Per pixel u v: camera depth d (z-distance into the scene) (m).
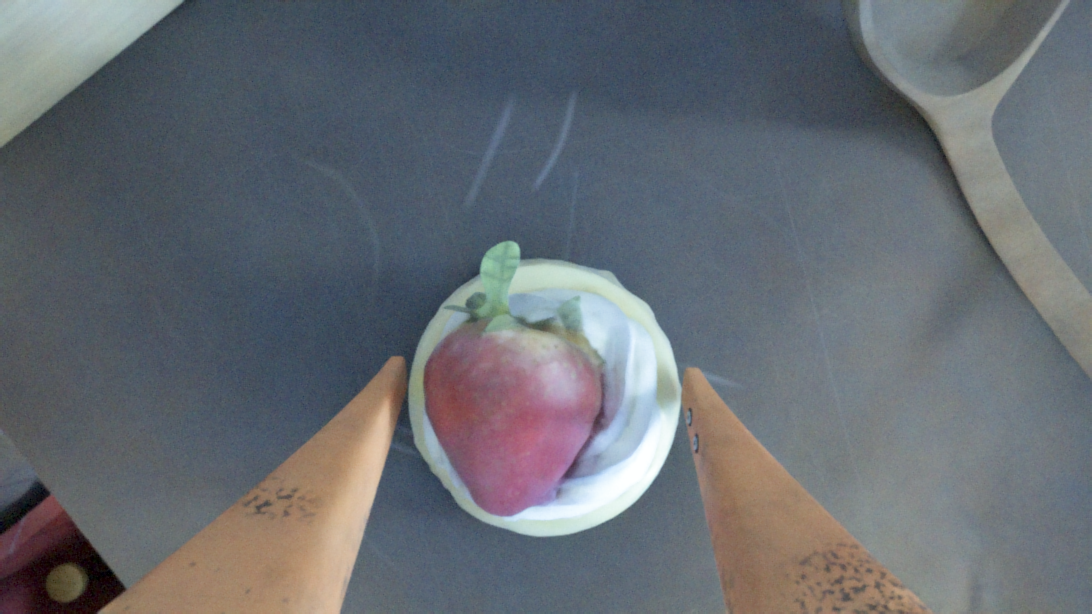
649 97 0.237
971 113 0.225
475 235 0.237
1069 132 0.235
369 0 0.240
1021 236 0.228
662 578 0.231
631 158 0.237
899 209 0.235
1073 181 0.234
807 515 0.142
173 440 0.236
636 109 0.237
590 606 0.231
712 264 0.235
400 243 0.237
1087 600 0.229
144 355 0.237
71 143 0.240
